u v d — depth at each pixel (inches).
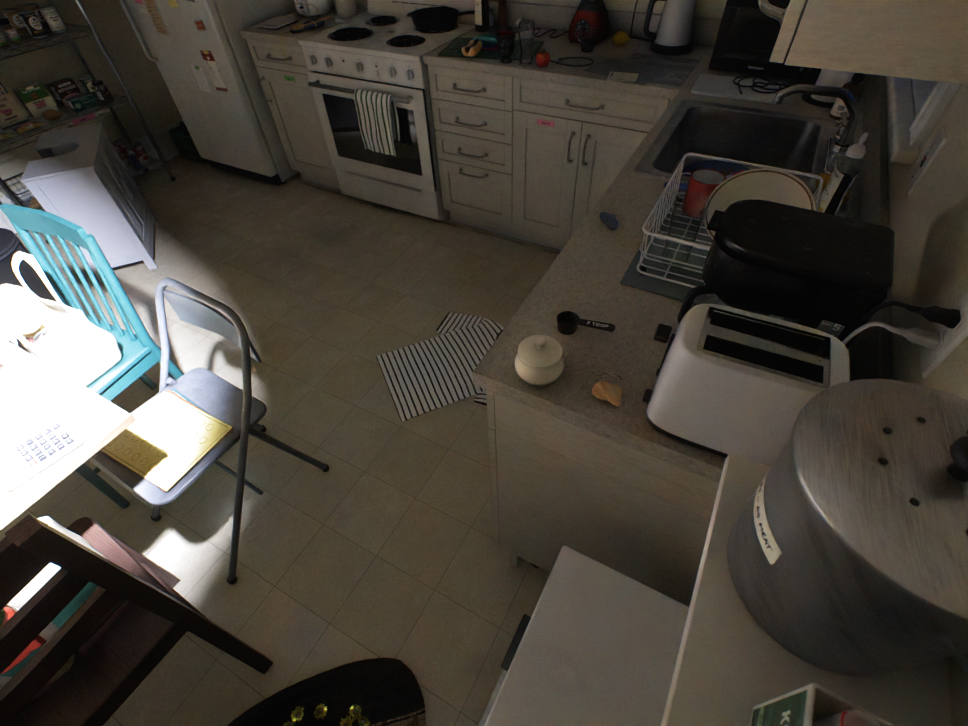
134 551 53.54
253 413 56.49
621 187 53.47
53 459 38.84
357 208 122.43
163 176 138.15
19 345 55.78
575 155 88.49
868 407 14.63
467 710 51.16
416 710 50.80
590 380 34.77
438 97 94.08
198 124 127.03
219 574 61.63
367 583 60.28
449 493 68.21
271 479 70.66
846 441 13.85
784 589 15.72
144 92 134.63
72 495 69.96
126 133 132.47
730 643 17.61
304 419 77.86
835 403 14.97
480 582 59.91
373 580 60.50
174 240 115.13
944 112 37.41
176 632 42.45
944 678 16.68
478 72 86.92
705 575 19.24
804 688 13.42
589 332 38.11
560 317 38.39
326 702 50.97
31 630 29.45
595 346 37.05
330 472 71.12
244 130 119.81
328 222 118.34
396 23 105.13
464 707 51.34
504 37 80.48
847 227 28.77
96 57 122.75
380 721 50.05
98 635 40.93
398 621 57.22
